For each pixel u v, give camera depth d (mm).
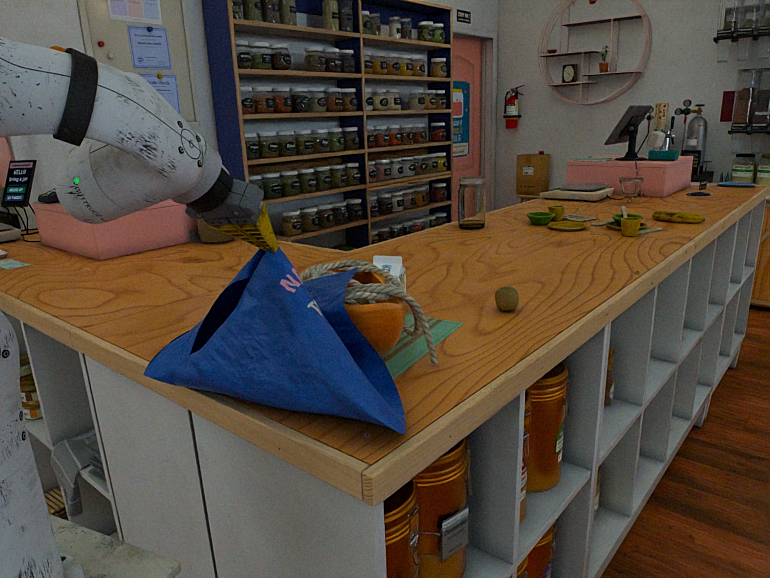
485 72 5318
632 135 2701
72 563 577
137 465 1131
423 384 857
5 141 2449
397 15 4145
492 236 1872
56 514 1775
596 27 4677
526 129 5294
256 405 813
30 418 1650
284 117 3249
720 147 4322
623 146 4779
